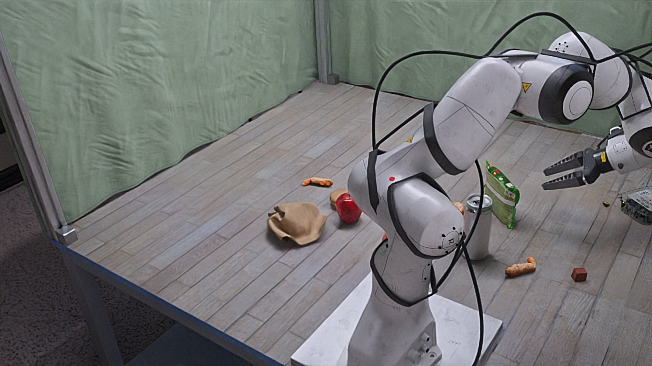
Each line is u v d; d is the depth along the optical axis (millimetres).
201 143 2017
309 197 1707
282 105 2273
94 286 1698
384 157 1035
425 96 2253
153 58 1733
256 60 2125
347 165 1854
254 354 1234
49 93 1500
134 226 1623
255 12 2048
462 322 1238
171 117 1856
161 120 1819
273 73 2212
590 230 1511
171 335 2058
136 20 1650
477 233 1381
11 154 3373
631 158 1338
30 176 1488
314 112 2204
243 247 1519
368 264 1437
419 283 1065
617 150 1353
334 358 1172
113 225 1632
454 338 1202
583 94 973
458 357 1159
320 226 1564
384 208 988
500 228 1536
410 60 2216
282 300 1343
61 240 1563
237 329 1273
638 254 1422
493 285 1353
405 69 2252
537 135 1965
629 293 1310
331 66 2448
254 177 1818
